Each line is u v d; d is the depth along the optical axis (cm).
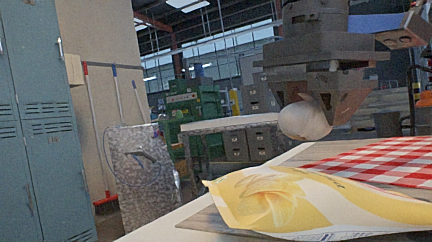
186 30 1312.3
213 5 1171.8
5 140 139.7
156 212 154.5
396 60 906.2
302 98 31.2
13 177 140.8
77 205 166.3
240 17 1165.2
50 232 152.3
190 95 491.8
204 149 306.8
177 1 1123.5
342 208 15.5
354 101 24.1
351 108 24.7
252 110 422.8
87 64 238.7
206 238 20.8
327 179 16.9
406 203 15.9
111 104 255.1
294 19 25.8
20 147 144.8
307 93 31.4
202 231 22.2
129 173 152.4
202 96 485.5
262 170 20.4
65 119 165.9
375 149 45.4
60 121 163.7
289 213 14.4
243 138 436.2
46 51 160.9
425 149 40.7
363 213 15.4
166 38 1377.6
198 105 485.8
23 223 142.2
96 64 245.9
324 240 15.7
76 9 235.9
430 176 27.8
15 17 149.2
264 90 408.7
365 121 618.7
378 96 641.2
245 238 20.0
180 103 504.8
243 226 13.6
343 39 23.2
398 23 28.9
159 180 154.2
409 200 16.3
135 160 152.5
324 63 23.2
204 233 21.8
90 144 233.9
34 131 151.4
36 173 149.8
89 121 235.4
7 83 143.0
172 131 522.1
